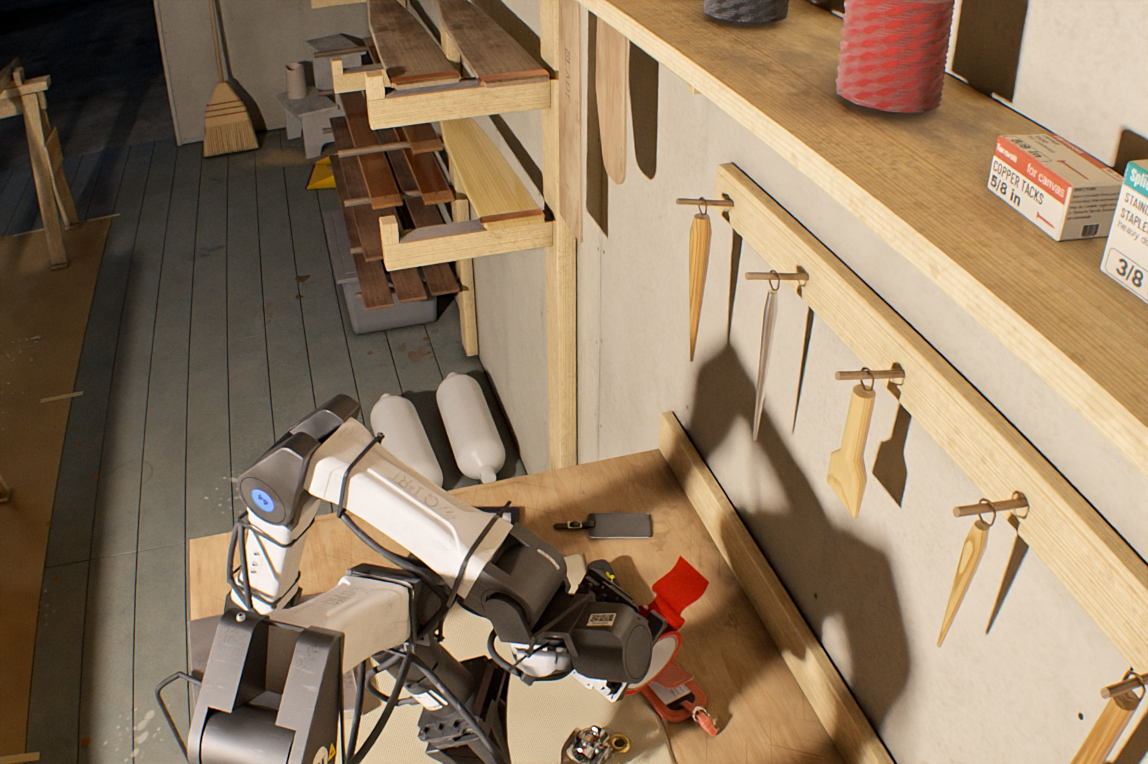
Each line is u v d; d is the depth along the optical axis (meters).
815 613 1.153
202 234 4.102
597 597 0.979
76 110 5.613
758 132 0.649
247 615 0.676
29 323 3.521
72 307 3.613
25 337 3.438
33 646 2.244
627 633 0.842
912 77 0.615
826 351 1.024
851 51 0.628
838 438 1.031
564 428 2.131
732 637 1.244
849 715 1.057
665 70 1.303
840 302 0.935
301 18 4.827
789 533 1.190
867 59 0.620
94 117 5.473
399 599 0.831
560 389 2.068
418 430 2.792
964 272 0.465
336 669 0.666
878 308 0.882
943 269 0.481
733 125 1.137
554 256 1.907
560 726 1.132
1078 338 0.416
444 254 1.840
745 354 1.227
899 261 0.861
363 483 0.853
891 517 0.950
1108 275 0.465
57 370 3.255
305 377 3.219
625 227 1.591
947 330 0.809
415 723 1.132
